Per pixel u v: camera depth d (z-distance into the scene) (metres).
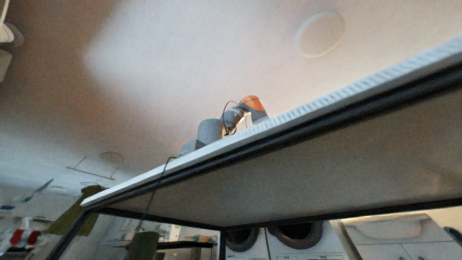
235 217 1.264
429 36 1.347
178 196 0.847
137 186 0.714
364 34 1.333
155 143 2.561
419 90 0.278
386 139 0.452
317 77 1.646
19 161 3.007
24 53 1.446
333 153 0.511
